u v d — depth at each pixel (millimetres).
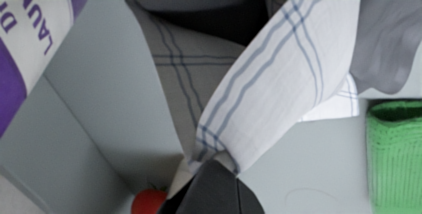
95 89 386
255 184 474
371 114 319
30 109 371
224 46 215
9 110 213
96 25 319
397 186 383
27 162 376
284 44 146
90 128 444
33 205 412
